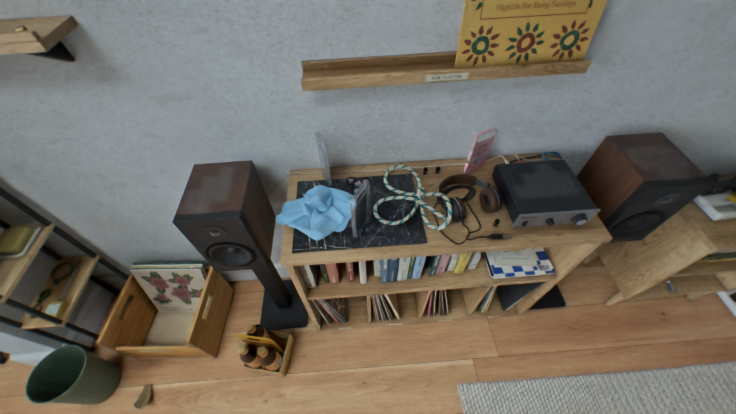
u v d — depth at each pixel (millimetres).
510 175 923
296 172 1029
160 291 1449
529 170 933
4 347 1255
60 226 1217
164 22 681
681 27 767
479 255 1034
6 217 1153
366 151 1017
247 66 770
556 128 995
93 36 693
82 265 1310
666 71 860
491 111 926
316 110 882
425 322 1358
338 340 1457
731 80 898
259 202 975
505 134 1001
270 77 796
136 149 947
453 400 1298
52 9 648
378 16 701
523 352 1403
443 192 964
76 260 1326
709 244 1026
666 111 971
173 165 1008
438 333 1464
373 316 1362
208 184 878
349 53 762
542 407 1266
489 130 895
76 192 1075
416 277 1076
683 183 829
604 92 901
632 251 1327
